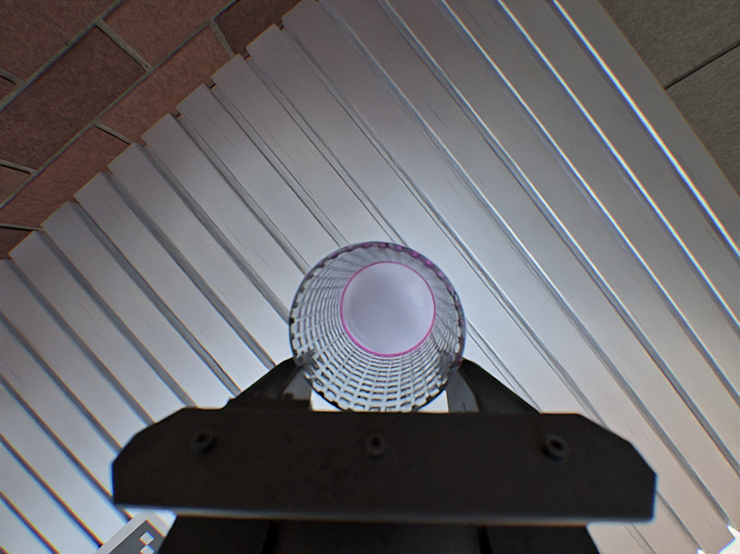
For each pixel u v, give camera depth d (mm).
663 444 292
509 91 276
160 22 311
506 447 55
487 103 272
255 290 275
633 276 283
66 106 314
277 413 63
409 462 53
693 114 602
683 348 288
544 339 284
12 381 273
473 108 272
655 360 300
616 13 593
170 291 273
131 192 268
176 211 270
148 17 299
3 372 273
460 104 280
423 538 55
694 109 595
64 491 280
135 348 275
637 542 297
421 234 276
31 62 263
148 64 343
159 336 275
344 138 270
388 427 59
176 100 401
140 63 336
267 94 267
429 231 276
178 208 270
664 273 284
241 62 265
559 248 280
